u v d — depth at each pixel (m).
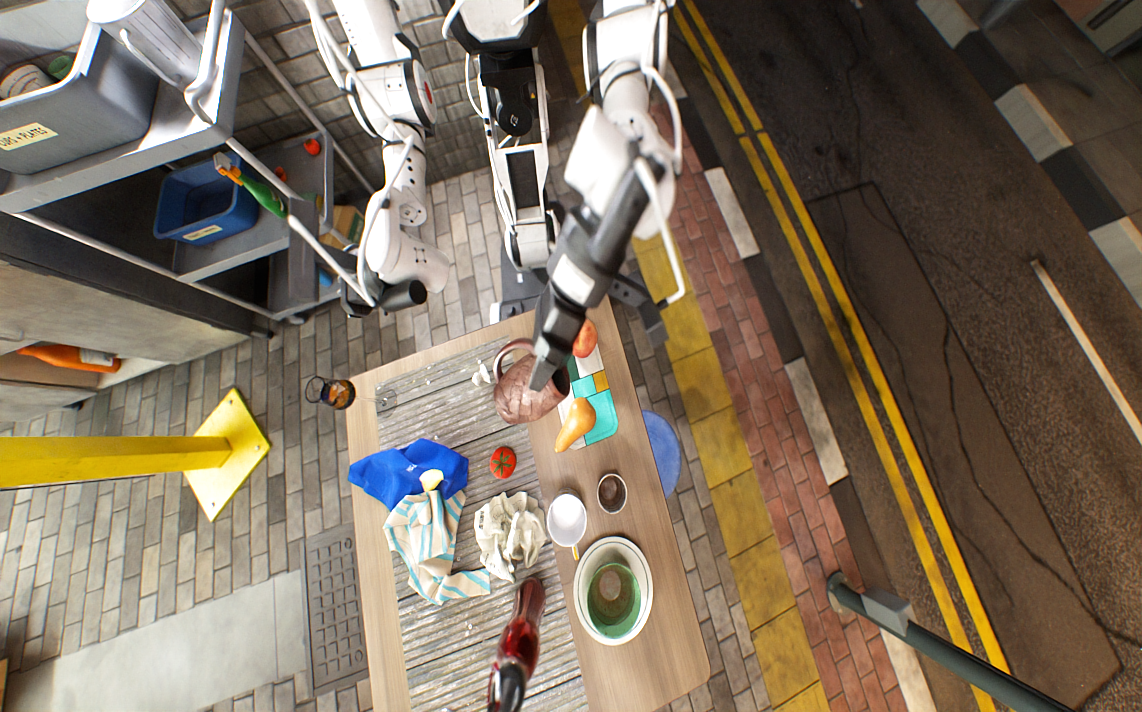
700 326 1.461
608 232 0.245
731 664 1.114
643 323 0.333
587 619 0.502
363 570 0.522
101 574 1.109
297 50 0.932
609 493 0.564
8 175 0.601
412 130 0.427
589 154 0.235
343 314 1.428
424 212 0.437
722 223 1.617
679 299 1.493
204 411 1.293
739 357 1.429
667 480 0.860
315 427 1.293
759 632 1.143
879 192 1.718
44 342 1.041
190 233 0.887
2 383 0.933
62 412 1.268
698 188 1.672
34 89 0.597
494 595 0.520
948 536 1.242
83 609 1.078
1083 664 1.115
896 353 1.456
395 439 0.580
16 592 1.079
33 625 1.052
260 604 1.112
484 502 0.558
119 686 1.018
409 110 0.412
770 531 1.240
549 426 0.598
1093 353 1.497
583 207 0.284
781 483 1.291
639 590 0.476
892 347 1.464
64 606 1.076
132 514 1.173
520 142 1.601
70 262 0.743
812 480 1.296
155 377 1.324
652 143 0.207
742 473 1.302
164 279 0.961
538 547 0.531
